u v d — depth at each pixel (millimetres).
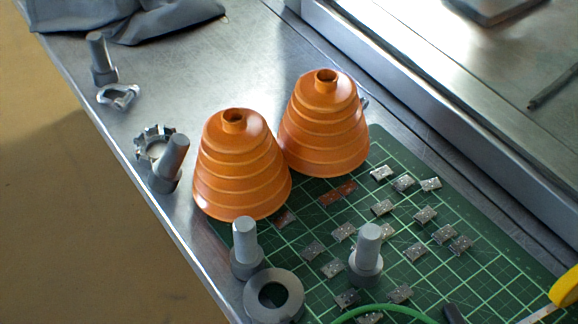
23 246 1761
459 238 579
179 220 603
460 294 546
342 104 577
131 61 763
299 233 590
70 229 1801
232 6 840
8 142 2034
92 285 1678
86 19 816
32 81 2237
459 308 536
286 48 779
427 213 598
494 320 528
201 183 582
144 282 1686
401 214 604
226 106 709
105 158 1986
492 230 591
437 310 535
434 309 536
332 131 588
